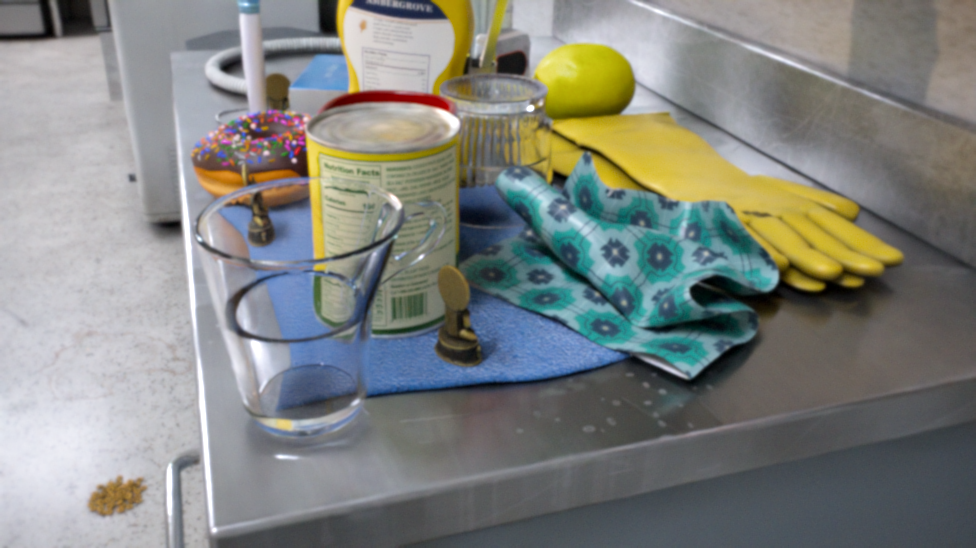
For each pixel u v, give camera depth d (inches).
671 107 33.05
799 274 20.06
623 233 18.83
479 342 17.52
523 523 15.26
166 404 74.22
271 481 13.71
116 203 111.97
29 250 99.25
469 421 15.26
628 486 15.14
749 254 19.31
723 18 31.00
